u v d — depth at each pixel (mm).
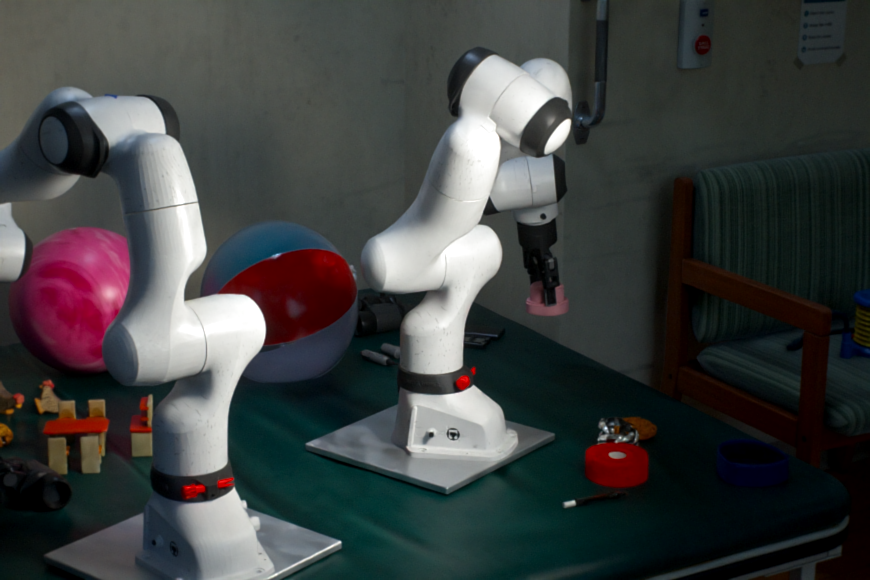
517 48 3625
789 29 3745
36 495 2673
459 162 2611
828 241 3698
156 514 2418
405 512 2652
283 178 3996
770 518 2665
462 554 2503
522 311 3759
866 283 3787
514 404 3139
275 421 3053
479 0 3736
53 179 2506
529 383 3251
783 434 3379
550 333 3668
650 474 2808
